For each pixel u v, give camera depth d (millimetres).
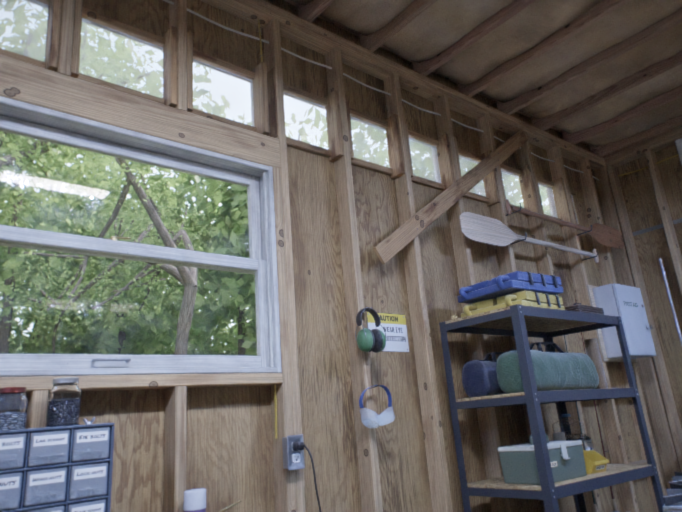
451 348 2886
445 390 2771
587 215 4270
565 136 4298
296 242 2435
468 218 3022
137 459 1792
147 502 1777
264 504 2018
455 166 3200
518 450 2392
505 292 2631
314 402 2268
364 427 2314
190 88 2204
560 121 3909
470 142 3536
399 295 2751
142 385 1774
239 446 2017
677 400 4017
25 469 1384
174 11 2294
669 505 1871
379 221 2806
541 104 3748
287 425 2060
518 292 2580
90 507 1448
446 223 3150
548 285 2691
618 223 4377
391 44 3031
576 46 3176
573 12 2894
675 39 3192
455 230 3126
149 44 2278
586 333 3743
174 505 1742
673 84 3600
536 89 3591
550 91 3530
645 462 3623
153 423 1852
